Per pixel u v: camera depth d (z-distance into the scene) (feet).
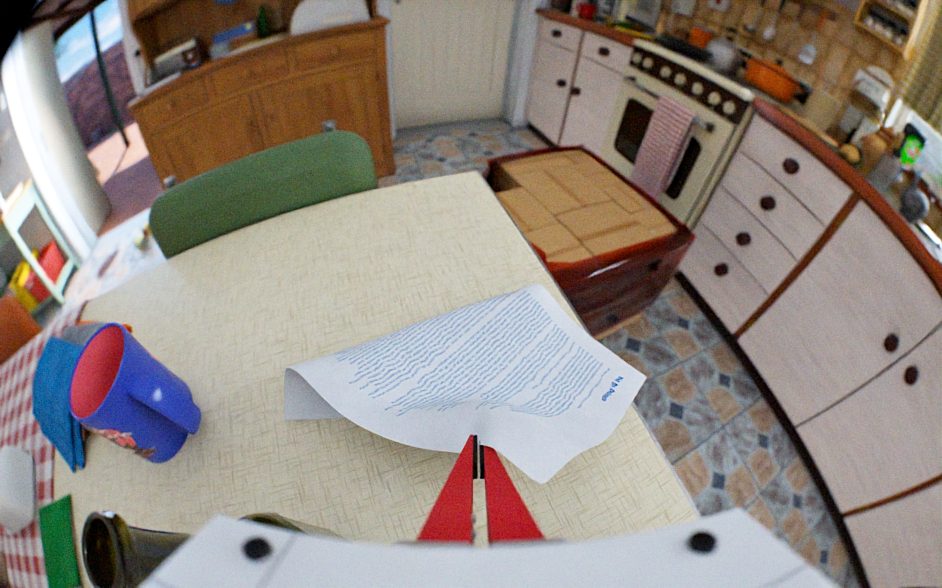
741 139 3.123
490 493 0.344
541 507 0.762
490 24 5.545
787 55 3.031
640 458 0.860
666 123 3.472
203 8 2.226
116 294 0.871
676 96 3.372
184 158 3.280
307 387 0.812
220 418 0.738
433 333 0.908
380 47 3.720
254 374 0.836
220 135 3.431
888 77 1.810
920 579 1.319
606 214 3.110
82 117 6.475
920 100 1.511
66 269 2.955
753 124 2.828
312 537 0.168
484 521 0.727
